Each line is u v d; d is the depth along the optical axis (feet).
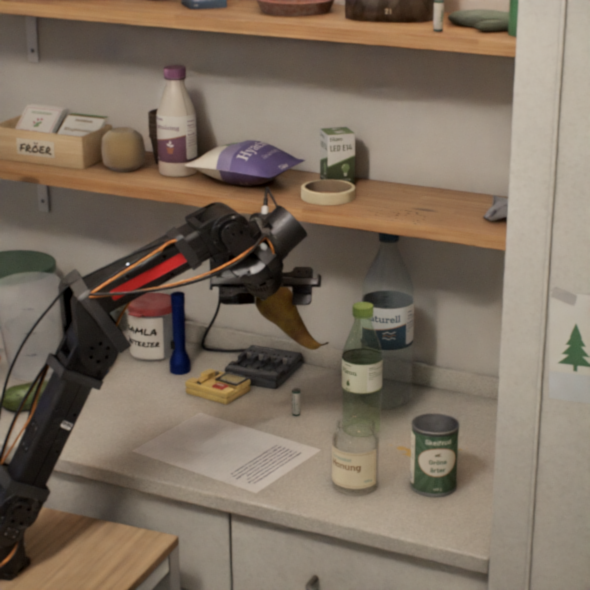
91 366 6.524
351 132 7.885
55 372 6.645
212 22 7.456
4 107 9.118
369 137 8.060
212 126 8.488
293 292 7.136
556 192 5.616
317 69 8.065
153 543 7.047
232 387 8.203
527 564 6.212
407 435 7.752
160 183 8.055
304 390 8.313
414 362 8.370
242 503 7.071
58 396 6.564
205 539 7.329
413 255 8.180
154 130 8.331
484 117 7.722
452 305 8.174
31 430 6.648
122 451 7.575
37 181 8.297
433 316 8.251
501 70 7.594
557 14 5.386
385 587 6.928
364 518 6.896
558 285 5.740
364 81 7.963
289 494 7.125
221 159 7.904
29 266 8.902
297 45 8.071
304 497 7.095
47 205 9.198
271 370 8.364
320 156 8.020
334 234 8.362
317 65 8.057
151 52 8.507
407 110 7.906
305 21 7.345
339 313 8.522
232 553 7.281
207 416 7.979
